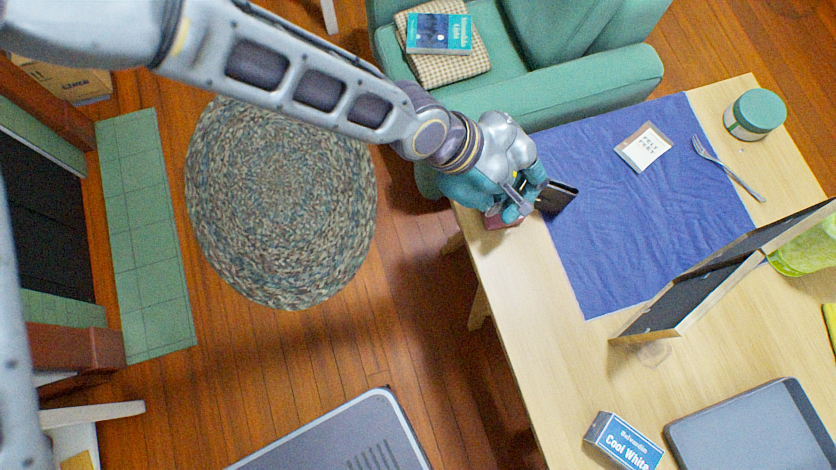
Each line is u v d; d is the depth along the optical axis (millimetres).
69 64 327
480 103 1200
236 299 1663
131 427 1544
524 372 878
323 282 1673
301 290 1666
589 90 1218
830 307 893
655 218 962
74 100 1873
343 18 2001
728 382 872
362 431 1275
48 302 1386
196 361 1603
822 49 1945
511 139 664
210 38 352
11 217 1361
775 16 1993
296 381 1583
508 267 936
